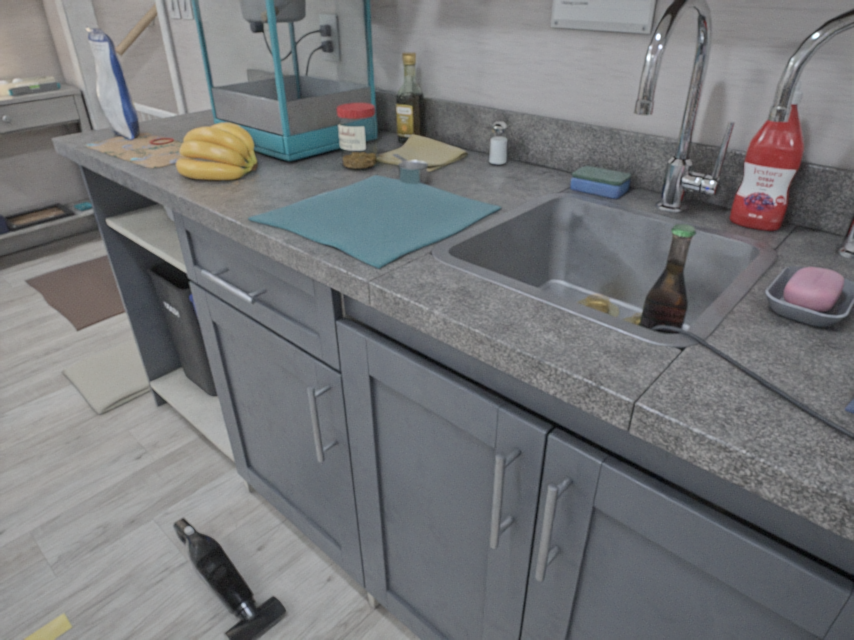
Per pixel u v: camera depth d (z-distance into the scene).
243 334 1.174
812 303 0.668
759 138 0.869
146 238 1.493
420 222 0.945
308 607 1.335
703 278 0.938
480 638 1.013
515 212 0.987
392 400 0.902
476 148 1.324
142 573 1.410
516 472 0.751
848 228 0.833
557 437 0.680
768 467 0.487
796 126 0.840
